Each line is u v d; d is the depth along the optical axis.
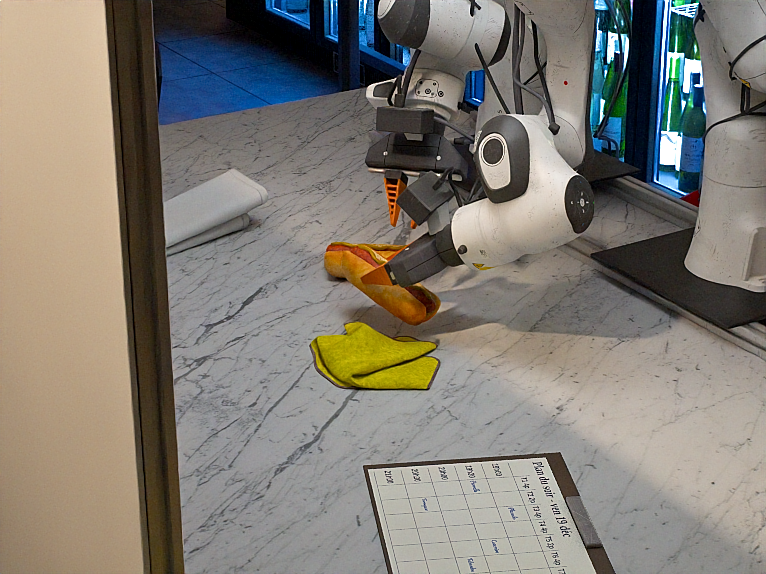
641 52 4.604
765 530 1.851
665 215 2.690
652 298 2.409
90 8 1.168
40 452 1.497
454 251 2.205
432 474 1.958
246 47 6.502
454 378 2.189
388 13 2.242
